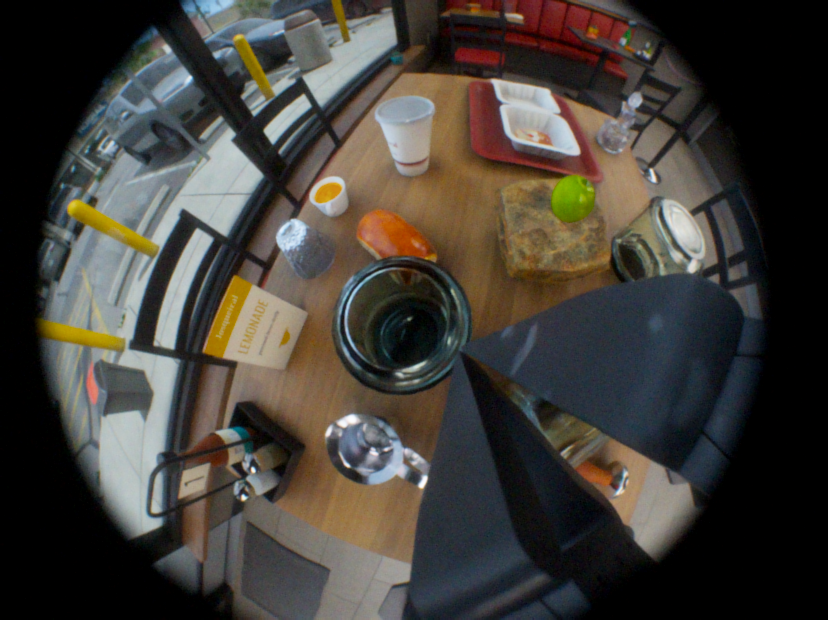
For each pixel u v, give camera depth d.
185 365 0.616
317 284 0.356
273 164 0.785
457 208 0.367
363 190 0.404
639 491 0.178
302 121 0.669
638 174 0.352
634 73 1.160
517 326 0.050
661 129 1.359
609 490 0.168
